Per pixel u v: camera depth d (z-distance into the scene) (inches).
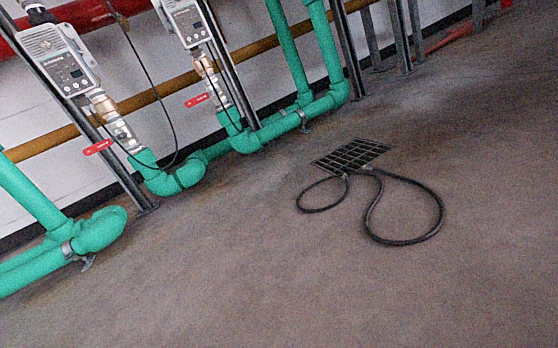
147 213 42.01
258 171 39.04
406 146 28.57
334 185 27.50
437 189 20.79
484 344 11.37
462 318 12.49
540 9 54.86
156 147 60.61
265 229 25.39
